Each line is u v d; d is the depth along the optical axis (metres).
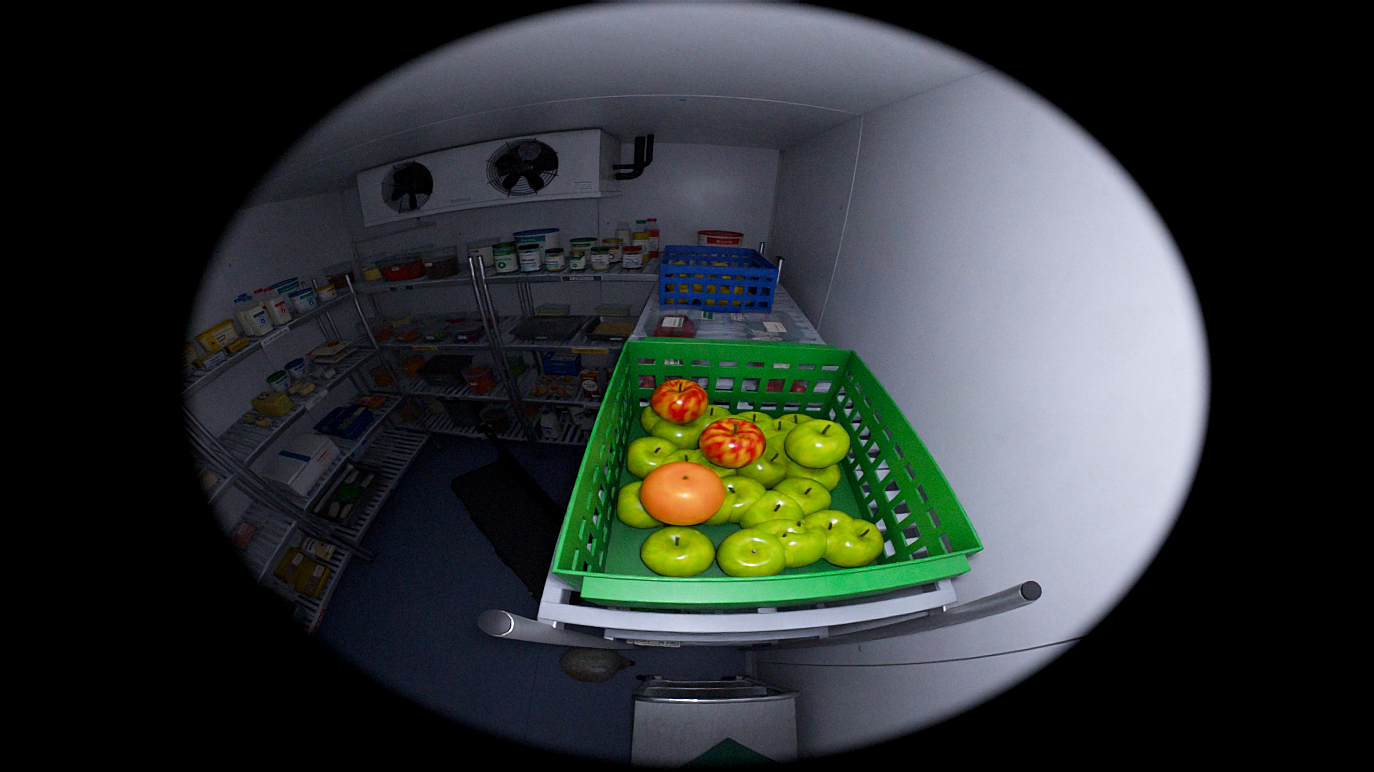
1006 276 0.322
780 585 0.185
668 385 0.454
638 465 0.417
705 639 0.537
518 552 1.501
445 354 2.237
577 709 0.821
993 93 0.212
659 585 0.184
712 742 0.397
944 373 0.461
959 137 0.318
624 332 1.704
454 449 2.262
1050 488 0.245
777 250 1.568
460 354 2.238
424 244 1.637
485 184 1.031
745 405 0.618
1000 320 0.343
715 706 0.505
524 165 0.979
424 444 2.035
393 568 1.327
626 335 1.622
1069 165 0.177
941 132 0.350
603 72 0.393
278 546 0.766
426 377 1.885
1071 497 0.215
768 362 0.496
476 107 0.499
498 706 0.755
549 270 1.403
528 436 2.126
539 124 0.778
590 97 0.551
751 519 0.352
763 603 0.181
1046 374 0.274
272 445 1.134
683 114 0.752
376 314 1.924
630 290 1.920
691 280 0.927
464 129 0.681
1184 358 0.119
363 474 1.627
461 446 2.298
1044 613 0.180
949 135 0.336
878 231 0.635
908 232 0.527
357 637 0.863
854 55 0.261
